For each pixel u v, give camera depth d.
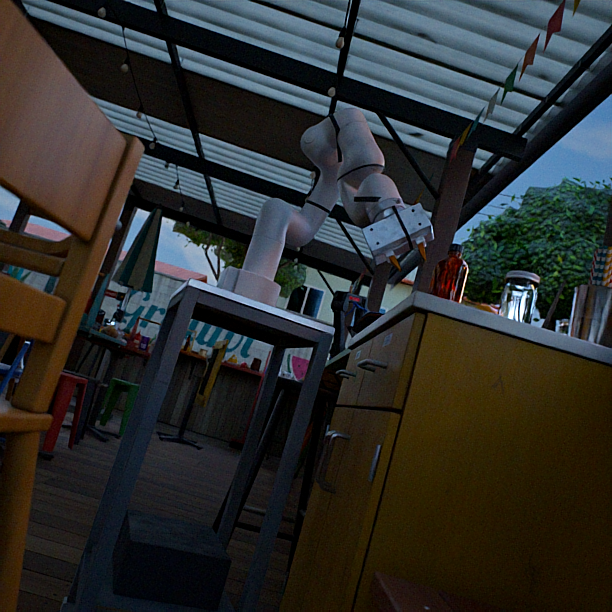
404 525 0.883
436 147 4.072
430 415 0.916
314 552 1.250
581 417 0.931
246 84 4.078
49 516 2.090
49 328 0.588
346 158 1.229
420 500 0.891
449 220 3.285
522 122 3.400
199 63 3.970
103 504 1.282
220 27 3.499
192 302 1.082
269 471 5.366
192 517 2.710
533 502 0.902
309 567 1.257
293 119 4.372
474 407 0.922
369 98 3.432
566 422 0.928
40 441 3.497
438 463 0.903
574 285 9.178
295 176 5.383
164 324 1.362
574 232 9.465
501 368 0.937
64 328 0.604
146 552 1.065
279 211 1.293
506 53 2.948
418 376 0.925
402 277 7.330
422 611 0.697
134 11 3.433
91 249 0.620
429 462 0.902
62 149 0.533
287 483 1.115
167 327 1.364
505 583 0.877
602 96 2.949
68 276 0.616
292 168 5.223
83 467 3.111
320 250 7.491
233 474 4.495
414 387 0.922
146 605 1.035
